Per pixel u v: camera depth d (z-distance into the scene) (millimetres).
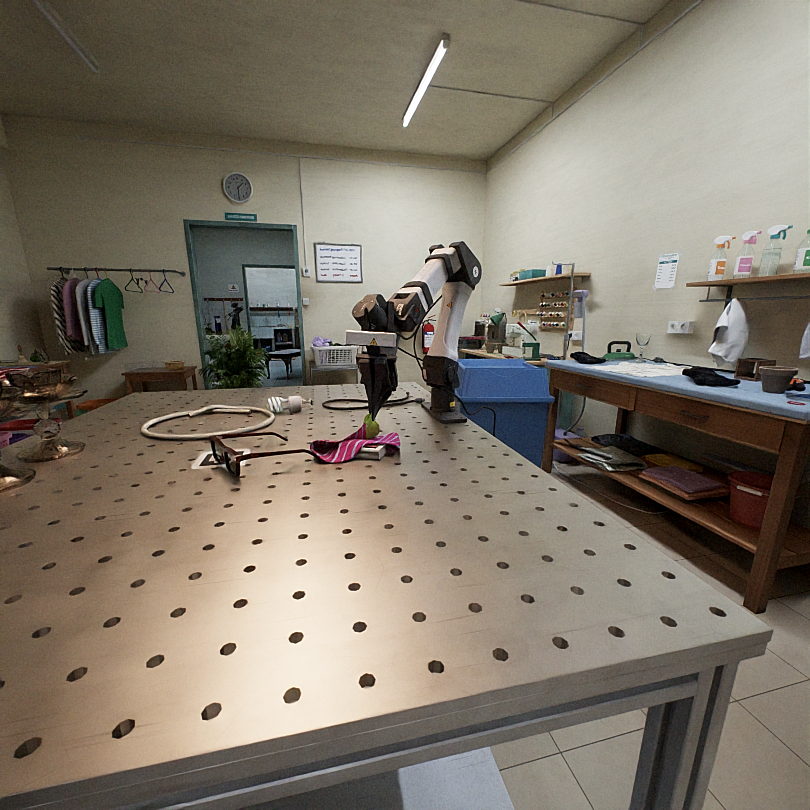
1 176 3745
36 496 572
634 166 2718
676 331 2440
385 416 1018
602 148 2994
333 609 351
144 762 231
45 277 4079
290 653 305
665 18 2429
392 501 554
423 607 353
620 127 2816
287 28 2611
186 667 293
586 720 320
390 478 632
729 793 941
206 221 4293
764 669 1269
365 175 4565
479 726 304
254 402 1185
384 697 270
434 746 291
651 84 2551
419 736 285
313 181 4453
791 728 1088
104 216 4075
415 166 4654
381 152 4548
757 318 2030
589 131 3117
